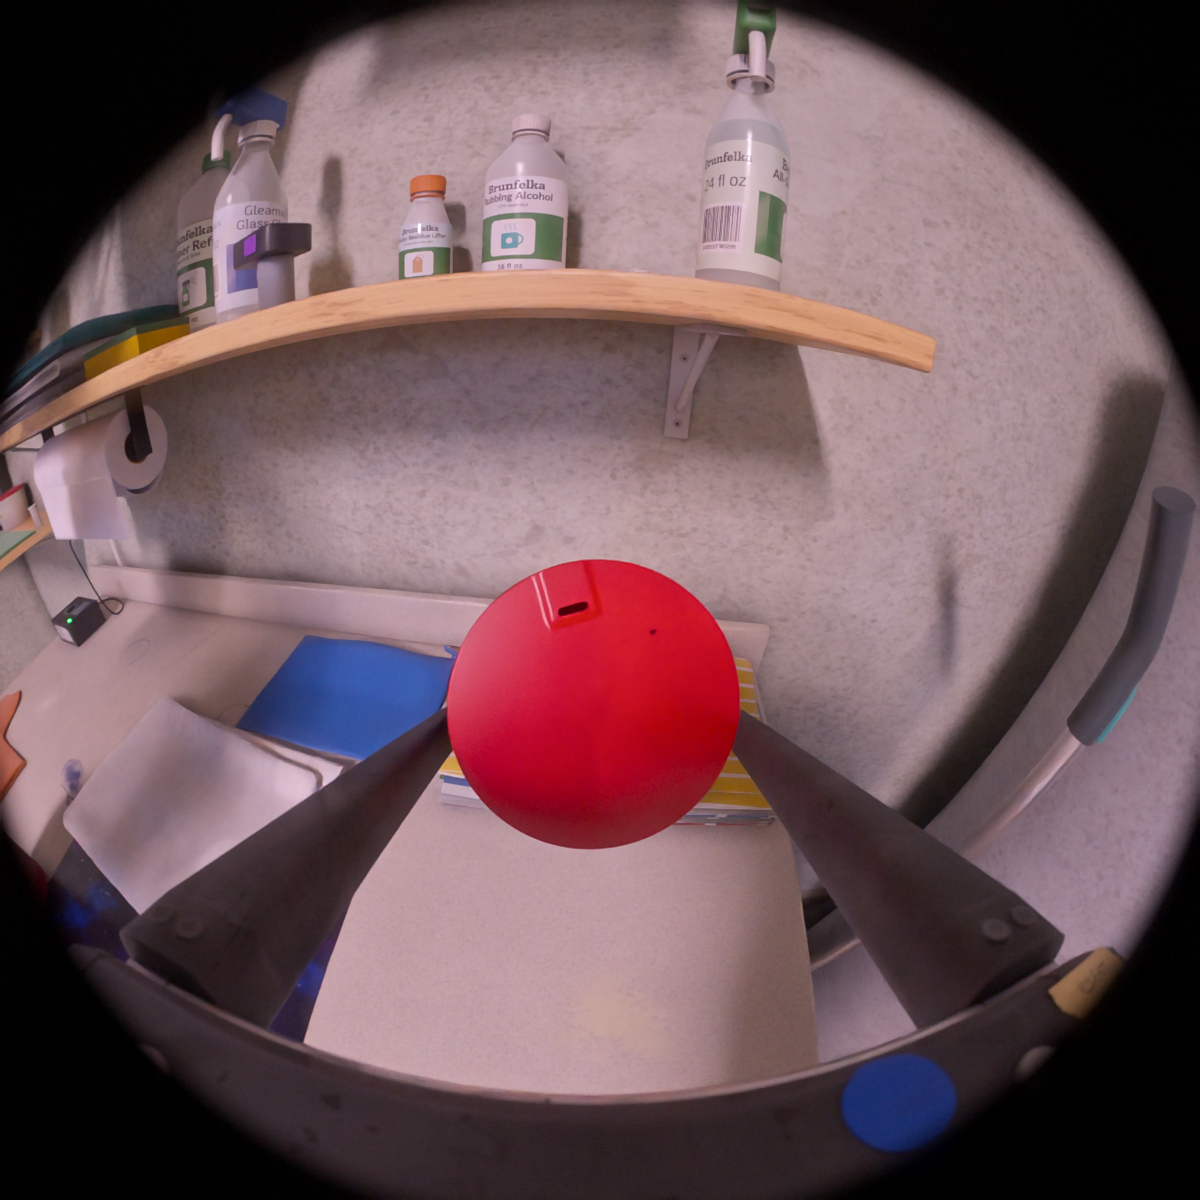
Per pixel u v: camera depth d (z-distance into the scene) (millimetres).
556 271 162
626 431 438
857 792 83
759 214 197
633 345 388
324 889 61
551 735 129
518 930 298
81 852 230
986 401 359
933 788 749
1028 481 398
